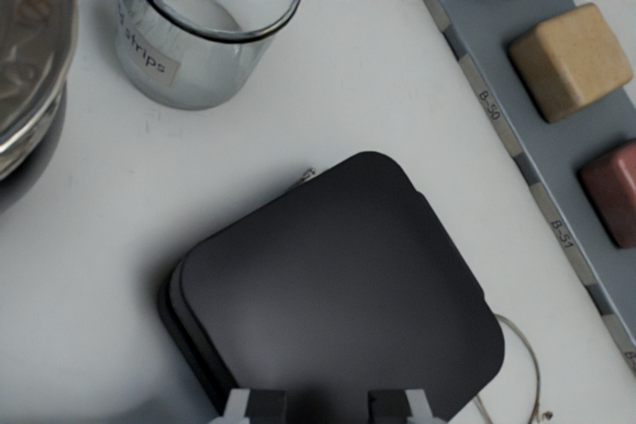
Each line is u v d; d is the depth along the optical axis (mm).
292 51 294
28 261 225
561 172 329
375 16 320
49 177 235
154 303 238
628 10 407
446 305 227
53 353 220
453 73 331
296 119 285
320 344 203
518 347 300
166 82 241
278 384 195
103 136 248
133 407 225
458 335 226
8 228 225
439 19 332
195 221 253
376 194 229
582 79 314
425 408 152
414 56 324
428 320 222
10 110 136
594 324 323
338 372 203
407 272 224
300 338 201
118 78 257
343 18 312
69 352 222
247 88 279
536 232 324
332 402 200
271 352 197
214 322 194
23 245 225
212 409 236
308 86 293
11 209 227
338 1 314
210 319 194
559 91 317
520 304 307
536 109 334
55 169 237
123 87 257
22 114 137
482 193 317
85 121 247
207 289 196
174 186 254
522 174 331
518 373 296
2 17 141
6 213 226
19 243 225
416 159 306
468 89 332
